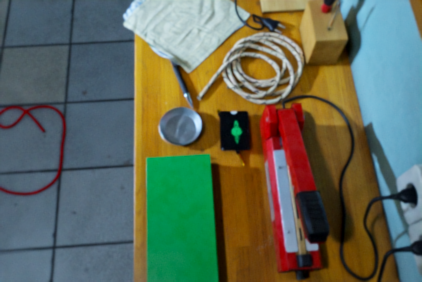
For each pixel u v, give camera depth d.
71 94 1.770
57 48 1.859
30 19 1.919
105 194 1.604
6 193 1.601
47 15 1.929
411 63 0.689
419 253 0.597
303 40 0.968
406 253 0.747
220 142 0.867
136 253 0.792
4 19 1.917
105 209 1.582
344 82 0.944
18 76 1.801
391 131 0.777
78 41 1.875
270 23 0.983
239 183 0.848
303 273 0.747
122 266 1.502
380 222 0.821
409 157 0.715
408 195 0.629
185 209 0.782
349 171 0.861
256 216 0.823
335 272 0.784
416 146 0.689
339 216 0.825
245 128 0.880
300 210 0.654
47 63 1.828
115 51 1.857
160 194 0.793
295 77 0.940
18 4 1.951
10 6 1.946
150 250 0.752
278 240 0.760
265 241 0.804
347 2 0.959
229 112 0.893
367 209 0.670
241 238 0.806
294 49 0.965
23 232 1.544
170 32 0.988
